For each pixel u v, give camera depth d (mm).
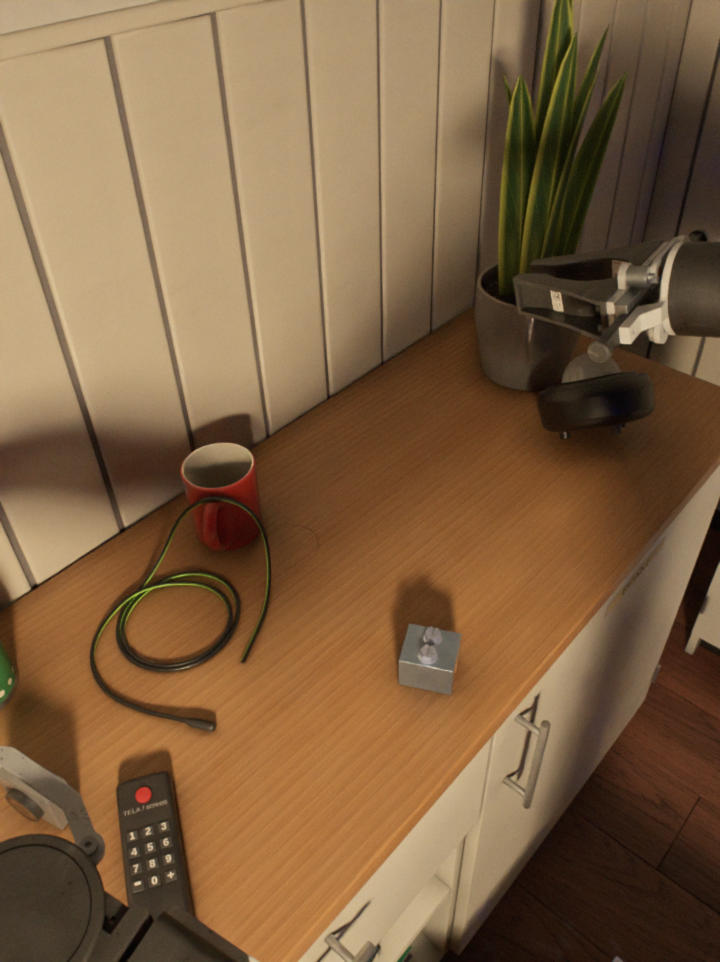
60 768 678
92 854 332
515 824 1058
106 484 869
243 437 1002
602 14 1211
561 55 843
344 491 943
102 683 739
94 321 761
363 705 719
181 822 639
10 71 604
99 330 770
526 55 1107
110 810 648
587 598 808
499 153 1162
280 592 825
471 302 1284
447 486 945
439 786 660
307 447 1009
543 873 1363
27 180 652
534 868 1371
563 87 827
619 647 1071
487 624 786
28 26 601
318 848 620
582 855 1385
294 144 856
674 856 1377
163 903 575
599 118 907
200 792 659
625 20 1271
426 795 652
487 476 957
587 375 935
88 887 311
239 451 865
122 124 700
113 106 680
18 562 817
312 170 900
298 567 852
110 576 849
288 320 971
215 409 941
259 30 759
